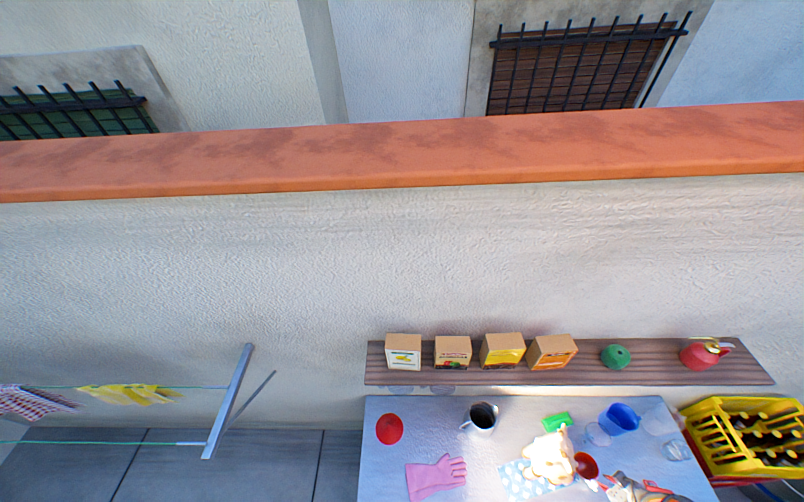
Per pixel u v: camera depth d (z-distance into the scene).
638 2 1.617
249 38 1.306
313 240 0.786
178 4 1.225
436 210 0.703
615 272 0.856
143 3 1.225
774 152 0.569
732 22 1.707
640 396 1.602
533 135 0.674
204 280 0.927
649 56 1.822
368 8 1.696
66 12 1.253
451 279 0.897
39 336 1.241
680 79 1.927
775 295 0.921
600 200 0.672
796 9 1.659
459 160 0.619
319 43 1.500
